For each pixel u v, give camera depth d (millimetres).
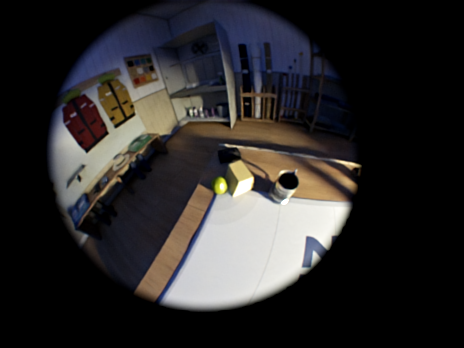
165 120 2146
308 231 213
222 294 146
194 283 189
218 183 415
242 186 392
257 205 370
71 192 655
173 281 196
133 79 1276
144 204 1145
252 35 1130
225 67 1343
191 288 174
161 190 1277
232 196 430
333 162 355
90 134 836
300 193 337
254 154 586
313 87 1194
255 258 222
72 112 578
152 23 1047
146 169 1582
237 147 666
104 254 584
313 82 1134
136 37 978
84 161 857
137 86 1384
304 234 213
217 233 326
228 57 1444
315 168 387
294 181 305
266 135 1665
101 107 972
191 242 312
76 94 559
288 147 1333
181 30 1438
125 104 1198
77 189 743
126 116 1260
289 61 1160
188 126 2568
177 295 151
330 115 1255
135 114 1411
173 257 272
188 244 309
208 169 581
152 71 1540
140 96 1505
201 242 308
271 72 1371
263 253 227
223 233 321
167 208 1067
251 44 1158
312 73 1018
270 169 481
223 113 2056
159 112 1961
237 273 198
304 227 232
